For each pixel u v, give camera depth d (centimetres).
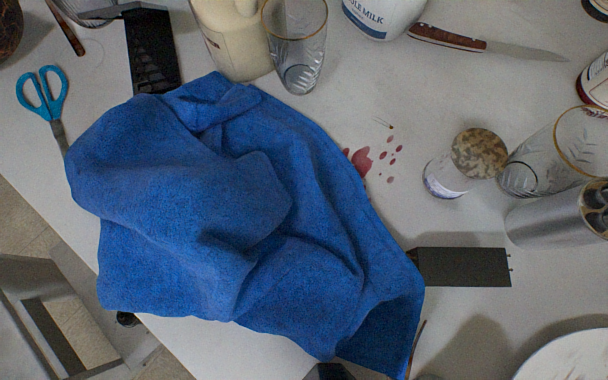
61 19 45.2
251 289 31.4
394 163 39.3
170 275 32.2
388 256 33.8
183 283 32.2
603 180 25.7
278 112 41.0
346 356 32.3
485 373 32.4
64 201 38.2
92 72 43.7
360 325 31.8
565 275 35.1
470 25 45.4
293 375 32.5
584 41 44.4
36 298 90.9
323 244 33.9
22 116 41.7
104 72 43.6
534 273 35.2
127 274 32.1
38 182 39.0
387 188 38.3
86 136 32.5
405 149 39.8
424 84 42.6
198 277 28.8
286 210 33.7
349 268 33.0
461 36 42.4
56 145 40.4
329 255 32.2
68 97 42.5
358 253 35.4
